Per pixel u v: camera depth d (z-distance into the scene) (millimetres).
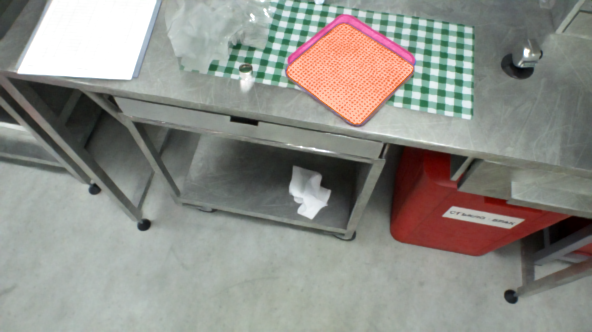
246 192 1398
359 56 752
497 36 794
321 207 1370
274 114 702
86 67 737
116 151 1690
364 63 745
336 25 787
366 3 828
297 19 803
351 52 756
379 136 694
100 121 1756
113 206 1580
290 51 765
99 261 1483
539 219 1092
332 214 1367
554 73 754
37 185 1615
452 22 809
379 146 844
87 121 1471
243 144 1484
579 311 1428
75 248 1503
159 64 748
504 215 1117
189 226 1549
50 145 1281
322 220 1357
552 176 698
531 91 734
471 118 704
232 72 741
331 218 1361
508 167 700
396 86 722
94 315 1398
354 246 1524
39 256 1487
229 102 712
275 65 750
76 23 786
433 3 832
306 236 1539
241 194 1395
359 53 755
